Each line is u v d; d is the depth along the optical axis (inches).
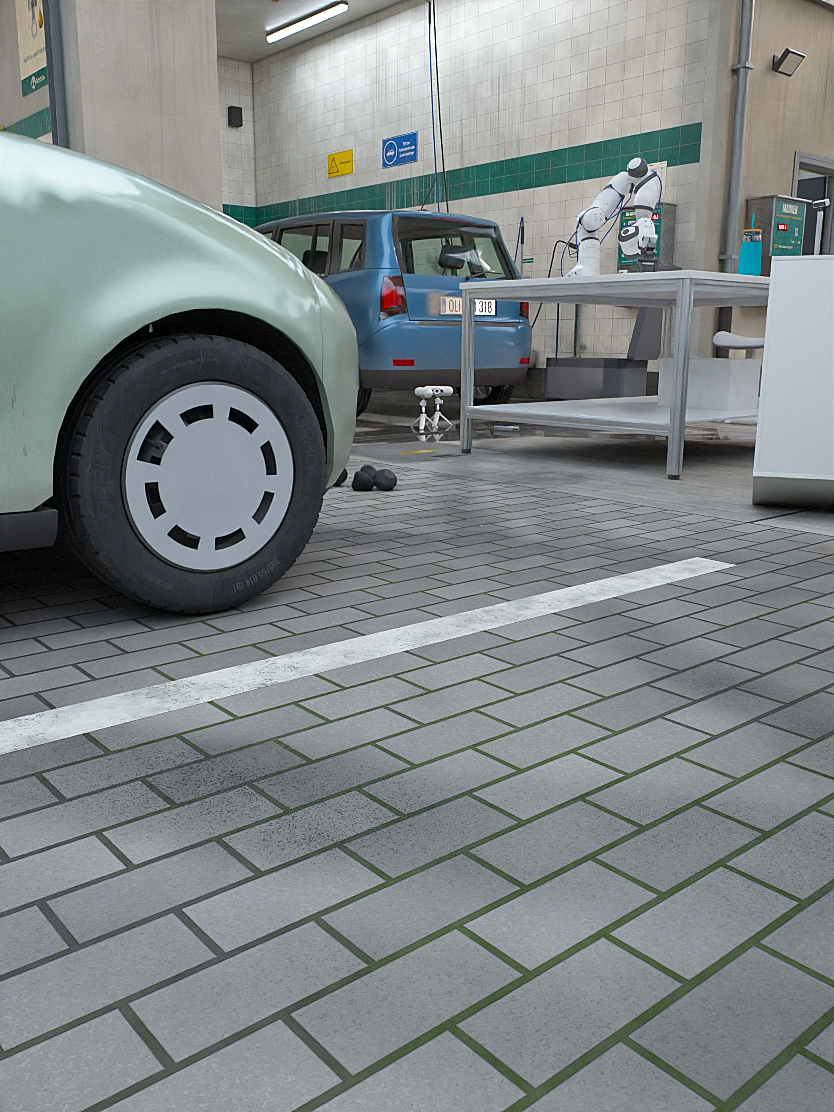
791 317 123.64
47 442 66.43
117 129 177.88
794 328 123.22
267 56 473.42
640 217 192.79
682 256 311.38
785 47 307.67
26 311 63.91
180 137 185.78
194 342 73.11
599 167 331.44
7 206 62.17
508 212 366.29
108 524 70.89
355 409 89.83
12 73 249.39
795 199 306.55
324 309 81.26
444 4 377.05
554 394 308.06
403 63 399.55
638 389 300.23
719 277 154.21
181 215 70.32
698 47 297.08
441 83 384.23
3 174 61.87
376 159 421.07
